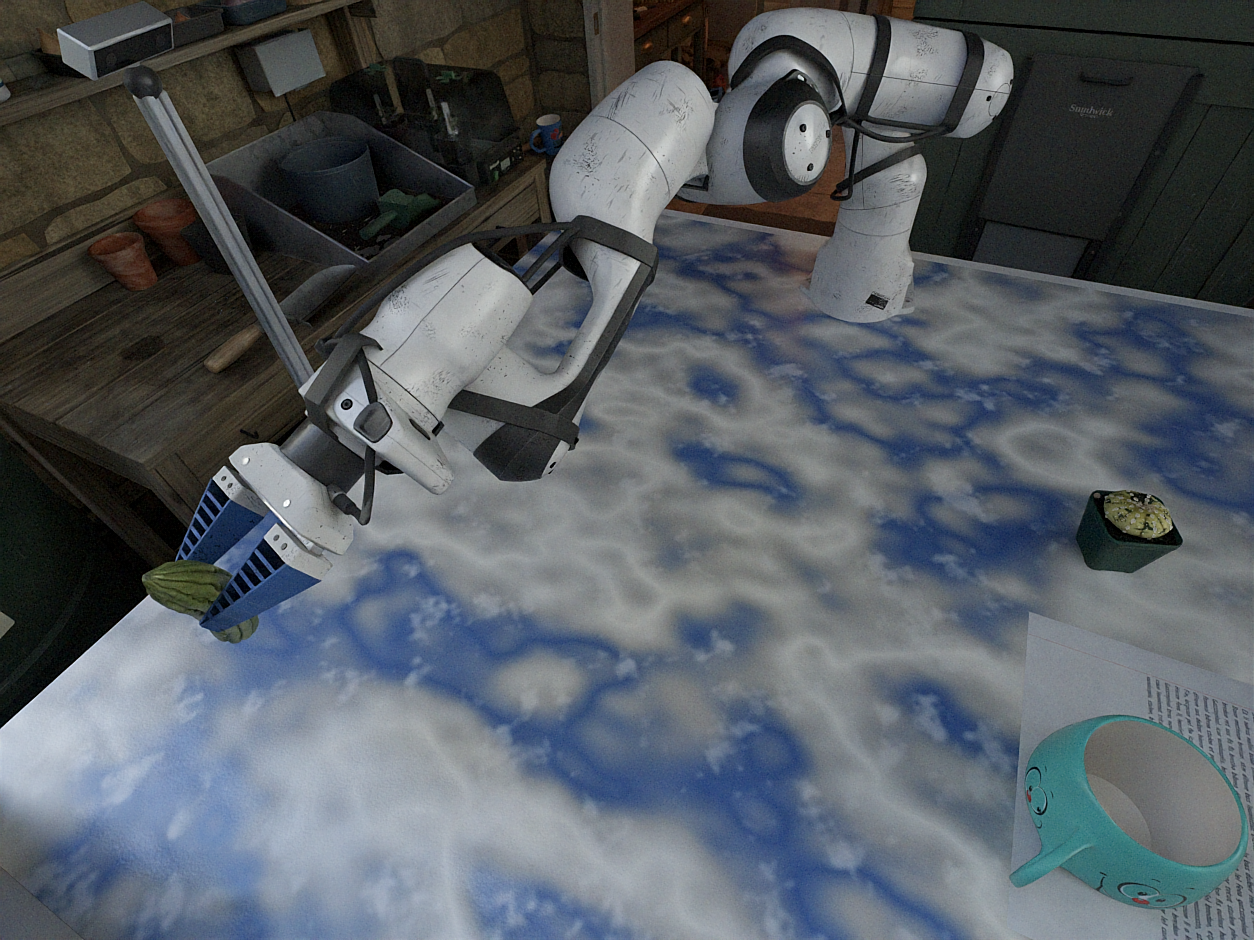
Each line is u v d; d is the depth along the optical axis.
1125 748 0.512
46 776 0.600
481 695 0.632
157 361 1.078
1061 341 0.962
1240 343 0.938
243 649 0.680
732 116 0.624
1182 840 0.480
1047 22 1.489
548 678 0.640
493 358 0.499
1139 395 0.874
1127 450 0.808
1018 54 1.554
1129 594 0.671
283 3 1.302
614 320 0.567
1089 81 1.481
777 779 0.566
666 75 0.581
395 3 1.701
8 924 0.454
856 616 0.670
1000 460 0.807
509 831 0.548
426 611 0.700
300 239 1.246
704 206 3.257
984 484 0.782
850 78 0.689
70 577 0.934
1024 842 0.523
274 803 0.573
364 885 0.527
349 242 1.324
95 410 0.997
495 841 0.544
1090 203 1.662
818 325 1.021
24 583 0.857
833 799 0.552
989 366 0.931
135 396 1.016
